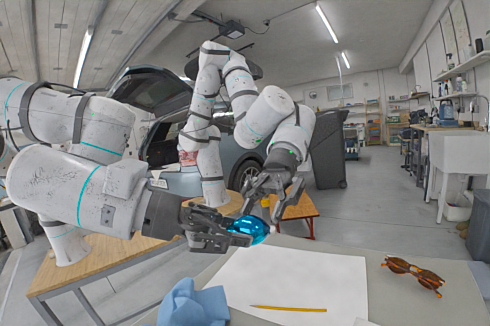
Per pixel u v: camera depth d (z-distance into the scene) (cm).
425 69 255.9
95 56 177.6
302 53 370.6
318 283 37.6
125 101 225.2
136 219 22.4
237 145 212.9
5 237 210.8
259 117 48.4
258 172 249.0
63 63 161.6
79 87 245.6
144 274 137.8
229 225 33.6
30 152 16.5
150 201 23.2
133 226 22.7
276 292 37.5
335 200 228.1
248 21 224.8
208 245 22.9
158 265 149.6
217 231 26.1
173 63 326.9
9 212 172.0
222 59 66.3
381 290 31.0
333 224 175.6
